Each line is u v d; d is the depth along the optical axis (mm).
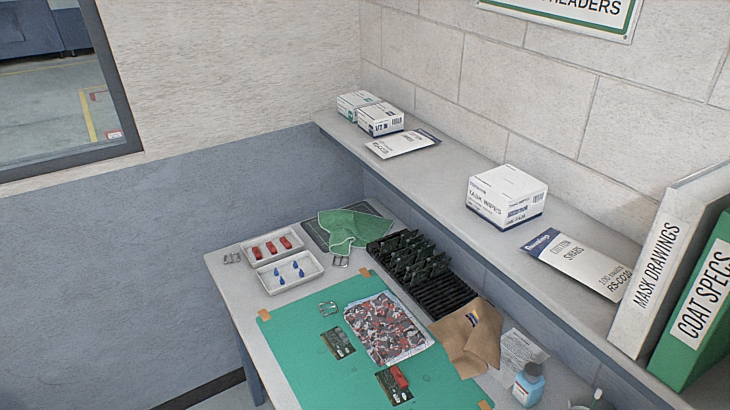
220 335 2052
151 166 1549
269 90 1633
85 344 1737
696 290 624
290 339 1373
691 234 608
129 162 1507
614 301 837
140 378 1940
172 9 1366
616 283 867
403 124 1441
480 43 1206
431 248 1588
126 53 1359
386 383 1244
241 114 1622
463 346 1325
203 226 1753
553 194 1148
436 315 1407
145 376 1948
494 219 1033
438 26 1325
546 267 928
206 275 1865
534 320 1351
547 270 921
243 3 1456
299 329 1403
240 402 2171
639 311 709
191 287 1855
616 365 796
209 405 2162
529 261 944
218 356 2105
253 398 2076
